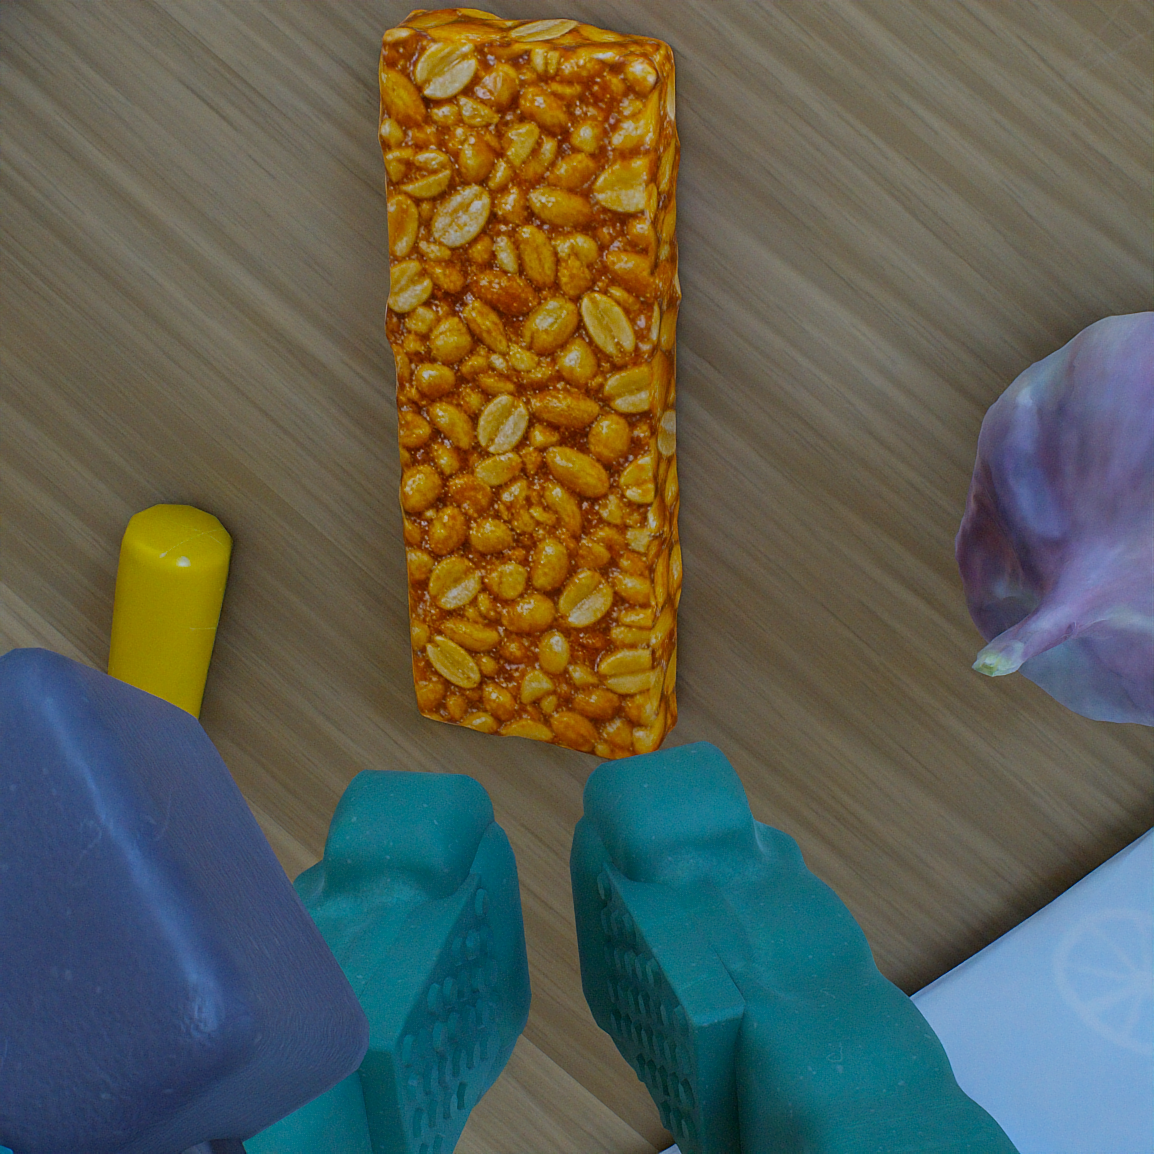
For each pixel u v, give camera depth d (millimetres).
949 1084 235
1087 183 372
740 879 266
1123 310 379
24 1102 124
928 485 404
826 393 403
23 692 129
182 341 443
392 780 272
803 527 416
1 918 126
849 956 254
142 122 425
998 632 371
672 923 258
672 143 387
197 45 415
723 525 421
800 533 416
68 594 479
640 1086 484
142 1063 124
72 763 128
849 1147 227
